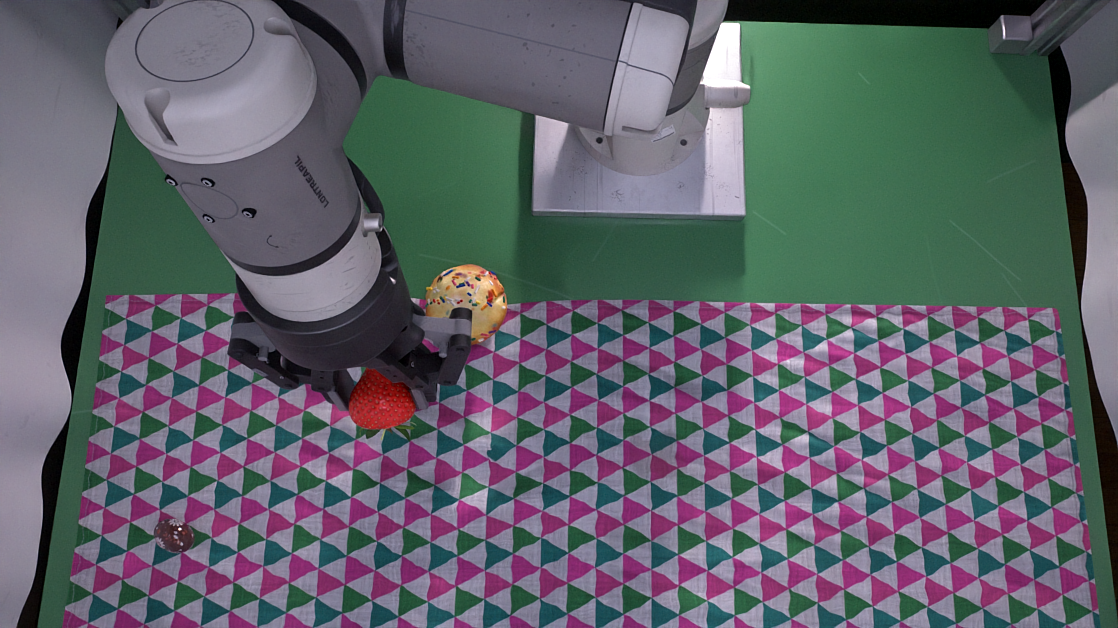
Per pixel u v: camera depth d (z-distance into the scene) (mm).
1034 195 757
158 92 244
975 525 688
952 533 686
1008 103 778
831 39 789
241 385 700
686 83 615
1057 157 766
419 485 684
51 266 673
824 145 764
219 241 308
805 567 677
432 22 302
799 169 758
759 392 709
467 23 301
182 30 254
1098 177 738
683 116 674
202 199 278
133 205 735
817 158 760
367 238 349
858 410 707
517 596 667
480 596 666
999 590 676
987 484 696
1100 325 708
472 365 701
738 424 702
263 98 248
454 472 688
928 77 782
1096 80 742
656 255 736
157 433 689
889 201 753
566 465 689
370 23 305
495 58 305
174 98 240
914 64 785
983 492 694
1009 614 672
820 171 758
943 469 698
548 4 297
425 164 750
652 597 669
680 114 669
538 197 728
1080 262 1531
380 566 669
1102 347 708
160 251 726
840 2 1647
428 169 749
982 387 714
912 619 670
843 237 744
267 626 657
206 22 256
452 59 309
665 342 717
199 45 251
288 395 699
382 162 750
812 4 1645
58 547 668
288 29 262
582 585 670
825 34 790
